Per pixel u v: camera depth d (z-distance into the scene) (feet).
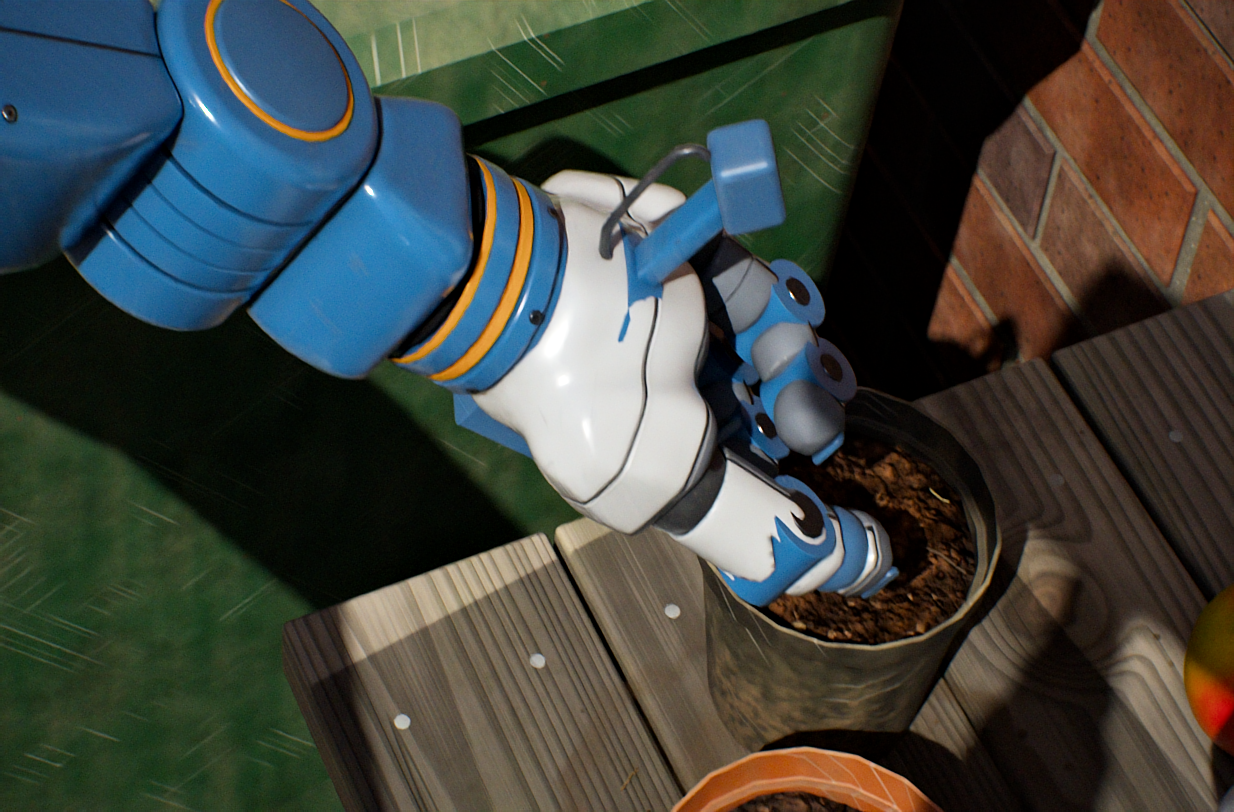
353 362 2.636
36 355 3.602
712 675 3.333
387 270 2.561
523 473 4.316
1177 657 3.466
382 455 4.109
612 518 2.718
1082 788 3.342
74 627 4.054
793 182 4.108
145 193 2.469
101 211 2.468
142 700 4.266
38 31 2.336
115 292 2.530
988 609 3.487
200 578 4.114
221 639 4.250
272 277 2.608
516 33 3.516
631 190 2.644
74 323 3.592
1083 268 5.181
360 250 2.555
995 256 5.472
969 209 5.518
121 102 2.359
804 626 3.139
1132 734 3.393
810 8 3.737
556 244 2.668
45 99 2.299
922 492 3.263
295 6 2.560
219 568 4.118
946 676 3.445
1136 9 4.791
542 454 2.693
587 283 2.681
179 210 2.471
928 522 3.228
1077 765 3.361
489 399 2.729
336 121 2.500
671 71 3.796
